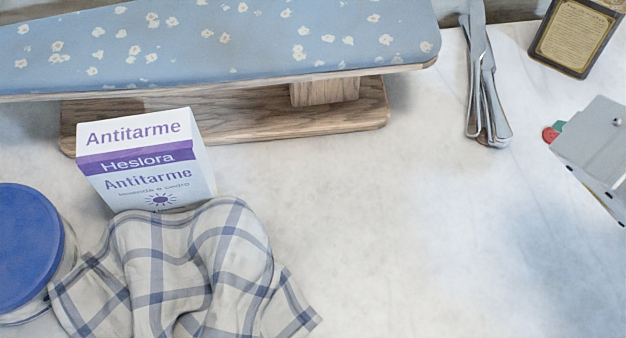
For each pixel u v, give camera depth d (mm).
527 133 625
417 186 596
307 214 582
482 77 637
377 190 594
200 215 556
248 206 563
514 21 730
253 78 531
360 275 554
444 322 534
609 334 528
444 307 540
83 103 625
